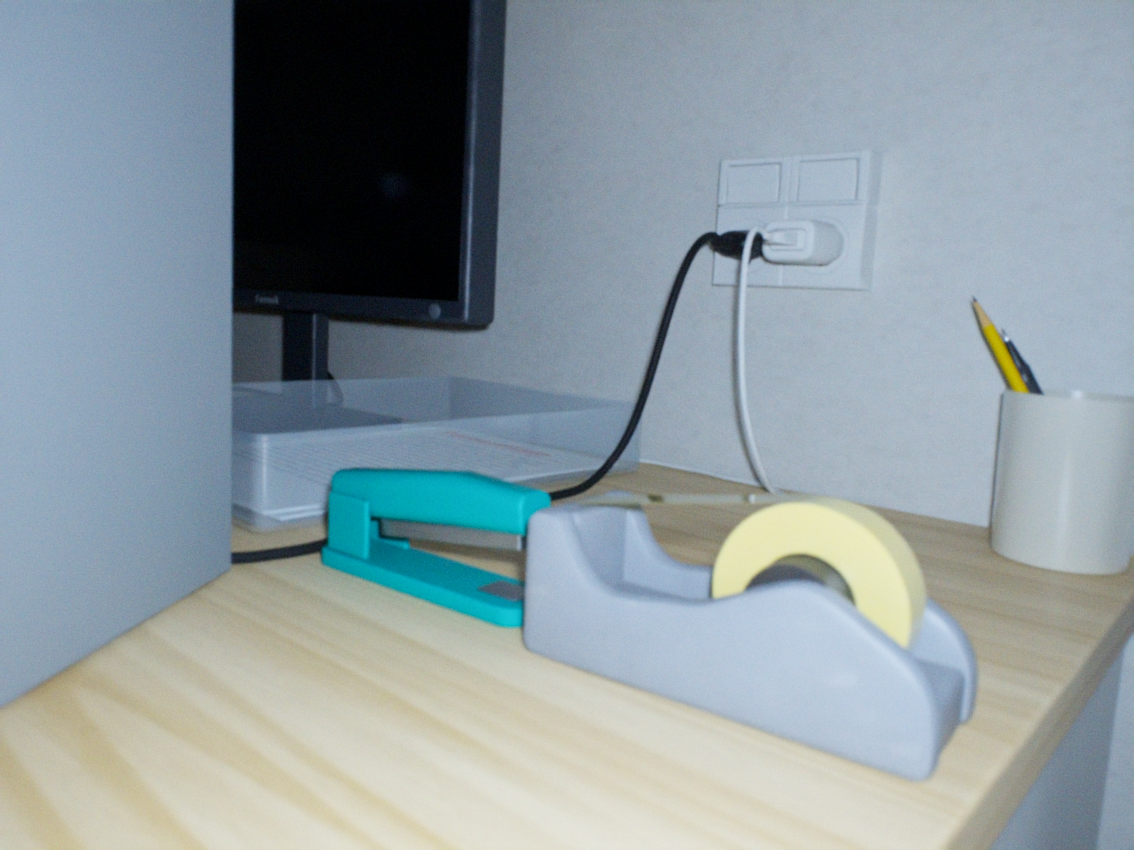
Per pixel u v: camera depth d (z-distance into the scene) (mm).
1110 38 538
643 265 764
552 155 819
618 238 778
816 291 667
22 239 269
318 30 792
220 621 360
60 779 241
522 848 222
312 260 820
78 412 300
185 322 363
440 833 226
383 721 283
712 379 729
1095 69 544
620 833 230
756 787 256
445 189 707
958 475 611
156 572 354
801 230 589
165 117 340
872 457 649
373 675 317
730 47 698
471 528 390
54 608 294
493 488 379
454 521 392
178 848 215
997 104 580
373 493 423
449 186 704
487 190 705
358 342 1018
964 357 604
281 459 658
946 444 615
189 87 355
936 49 602
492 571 443
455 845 221
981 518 604
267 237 862
